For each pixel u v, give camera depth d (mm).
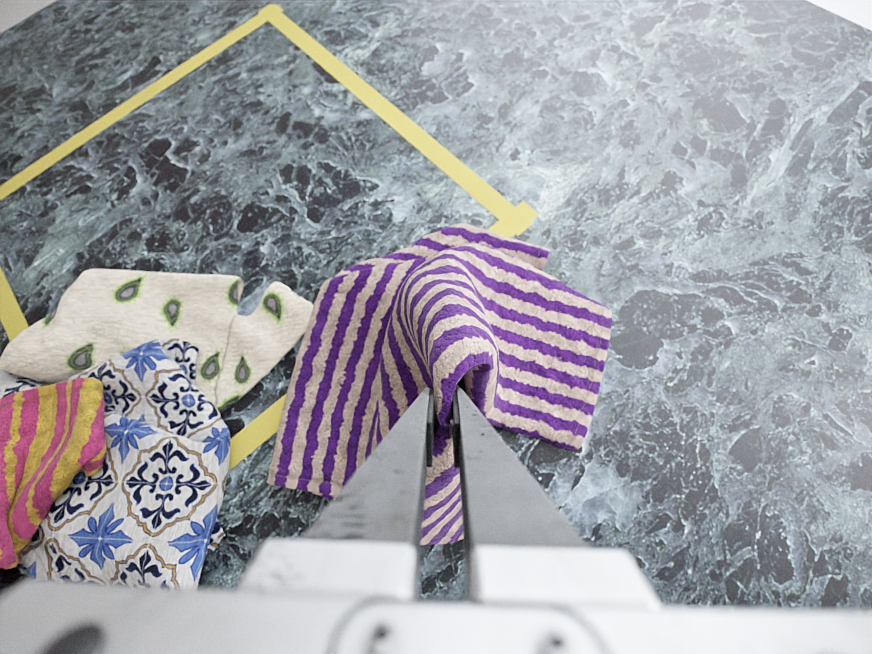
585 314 296
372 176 385
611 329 312
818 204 332
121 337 329
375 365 305
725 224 334
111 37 502
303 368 299
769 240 325
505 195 364
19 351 301
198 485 275
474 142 388
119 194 408
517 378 289
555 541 71
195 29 490
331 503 82
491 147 384
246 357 324
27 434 279
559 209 353
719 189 346
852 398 279
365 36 456
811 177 342
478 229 329
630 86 395
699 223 336
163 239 382
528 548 65
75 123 452
